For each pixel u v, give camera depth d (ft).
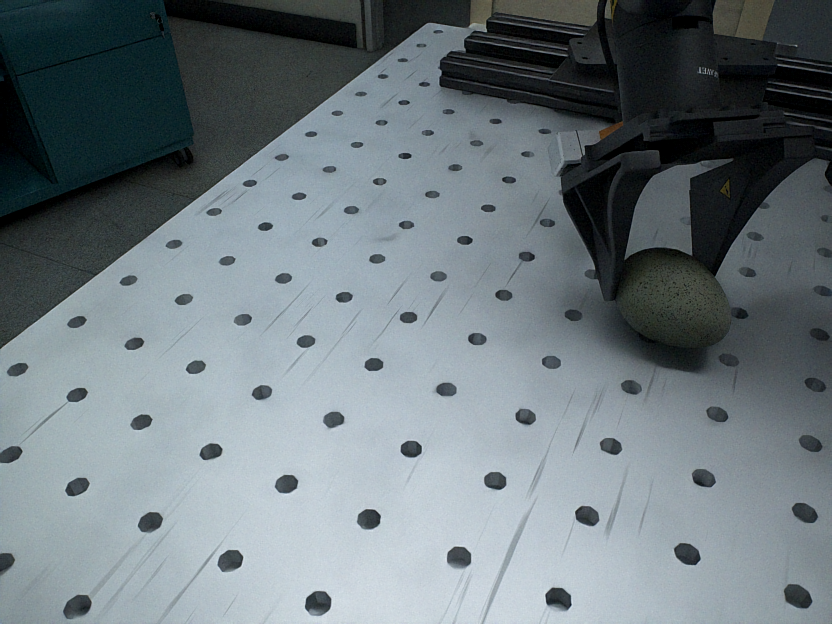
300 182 2.077
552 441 1.357
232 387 1.468
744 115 1.270
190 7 10.641
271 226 1.926
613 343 1.558
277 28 10.215
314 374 1.494
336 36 9.884
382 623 1.095
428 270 1.758
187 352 1.547
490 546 1.192
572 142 1.657
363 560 1.175
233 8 10.327
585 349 1.544
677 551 1.211
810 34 7.159
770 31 7.293
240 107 8.506
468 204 1.982
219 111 8.430
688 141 1.358
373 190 2.041
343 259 1.795
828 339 1.562
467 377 1.484
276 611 1.111
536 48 2.572
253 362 1.523
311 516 1.238
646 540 1.198
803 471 1.300
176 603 1.122
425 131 2.322
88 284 1.728
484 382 1.473
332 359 1.527
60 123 6.308
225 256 1.810
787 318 1.615
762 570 1.156
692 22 1.376
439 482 1.289
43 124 6.212
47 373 1.503
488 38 2.673
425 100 2.484
